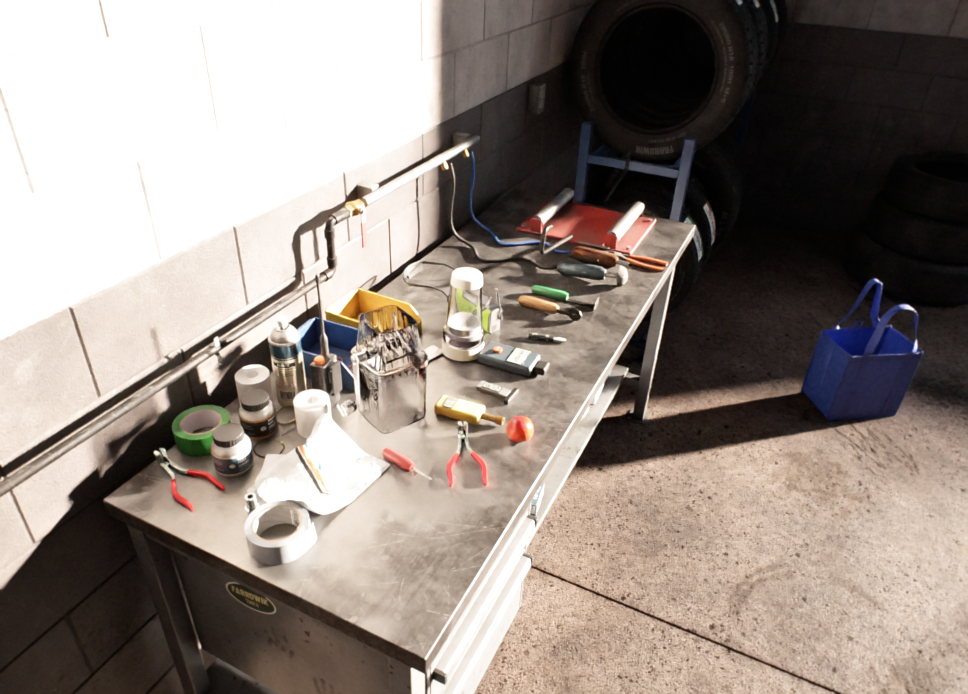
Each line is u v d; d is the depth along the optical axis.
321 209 1.775
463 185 2.462
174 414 1.509
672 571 2.293
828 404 2.948
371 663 1.292
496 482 1.394
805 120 4.355
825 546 2.397
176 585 1.492
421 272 2.140
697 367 3.282
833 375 2.901
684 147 2.761
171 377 1.379
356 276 2.004
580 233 2.383
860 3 3.951
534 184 3.086
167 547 1.350
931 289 3.758
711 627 2.121
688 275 3.208
